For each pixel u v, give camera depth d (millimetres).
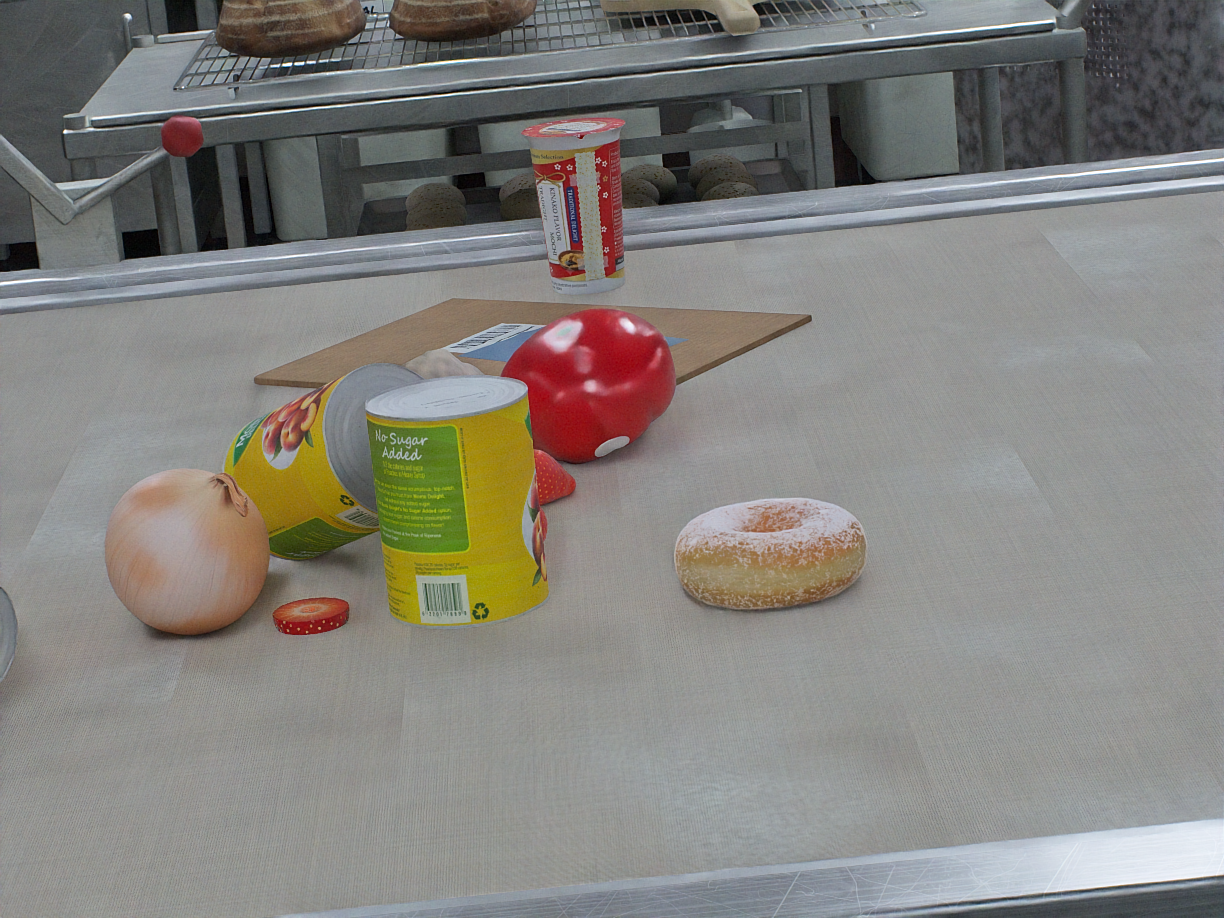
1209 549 1463
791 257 2184
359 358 1993
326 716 1357
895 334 1934
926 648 1367
